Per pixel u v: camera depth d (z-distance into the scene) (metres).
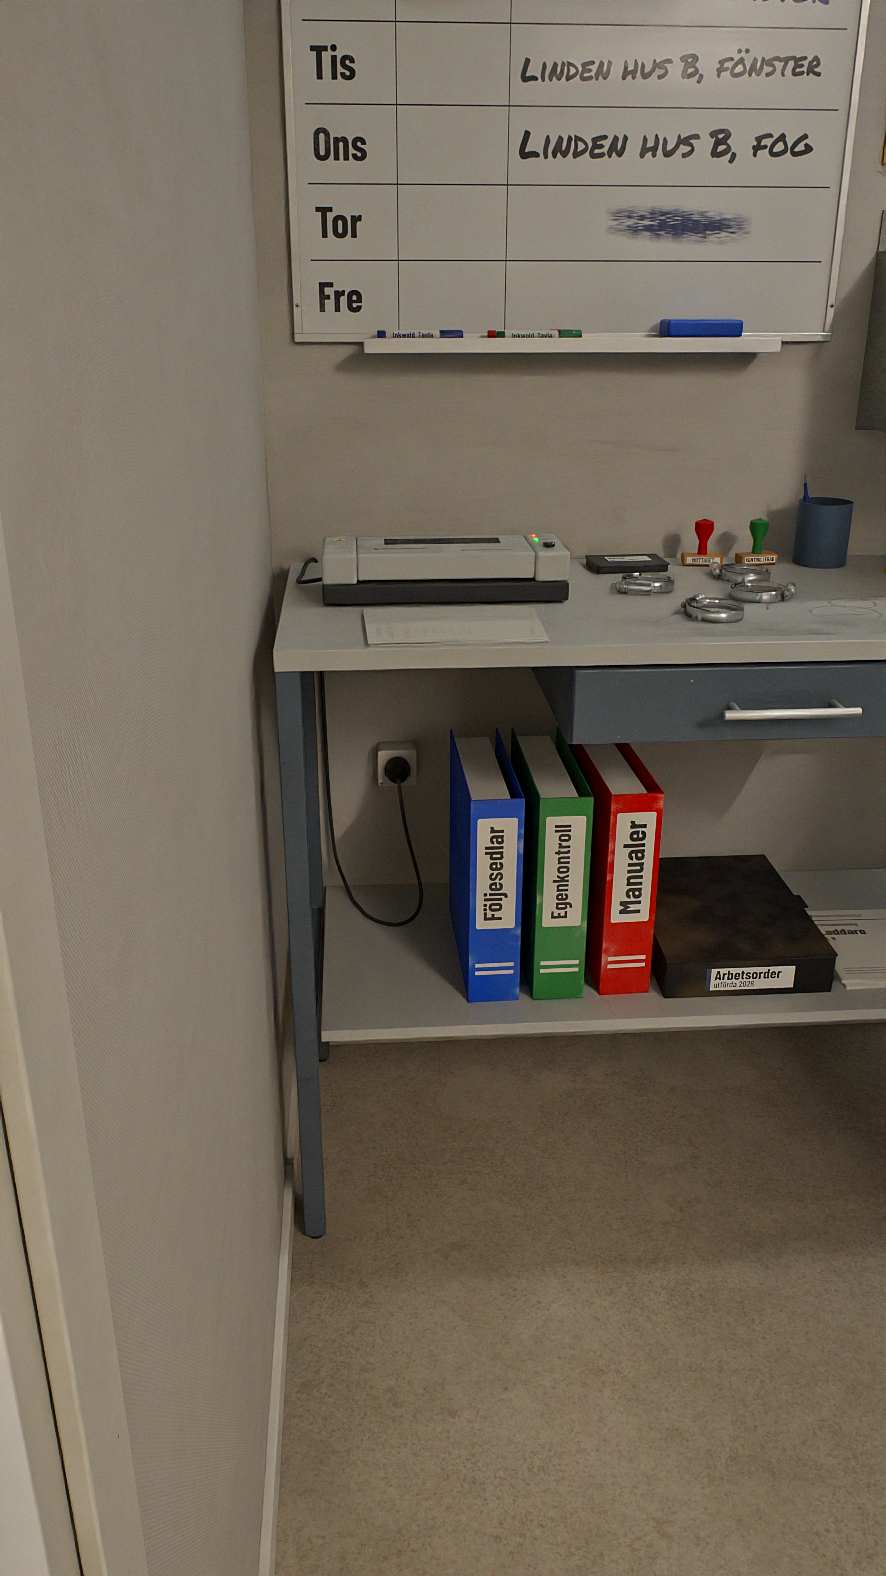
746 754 2.067
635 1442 1.457
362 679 1.966
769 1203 1.838
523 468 1.854
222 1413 0.996
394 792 2.048
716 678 1.463
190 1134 0.861
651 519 1.899
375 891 2.054
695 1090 2.097
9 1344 0.420
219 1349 0.988
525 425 1.829
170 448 0.852
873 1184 1.877
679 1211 1.822
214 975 1.023
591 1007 1.724
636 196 1.707
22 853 0.411
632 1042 2.230
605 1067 2.158
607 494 1.878
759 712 1.439
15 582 0.454
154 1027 0.726
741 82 1.661
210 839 1.021
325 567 1.576
